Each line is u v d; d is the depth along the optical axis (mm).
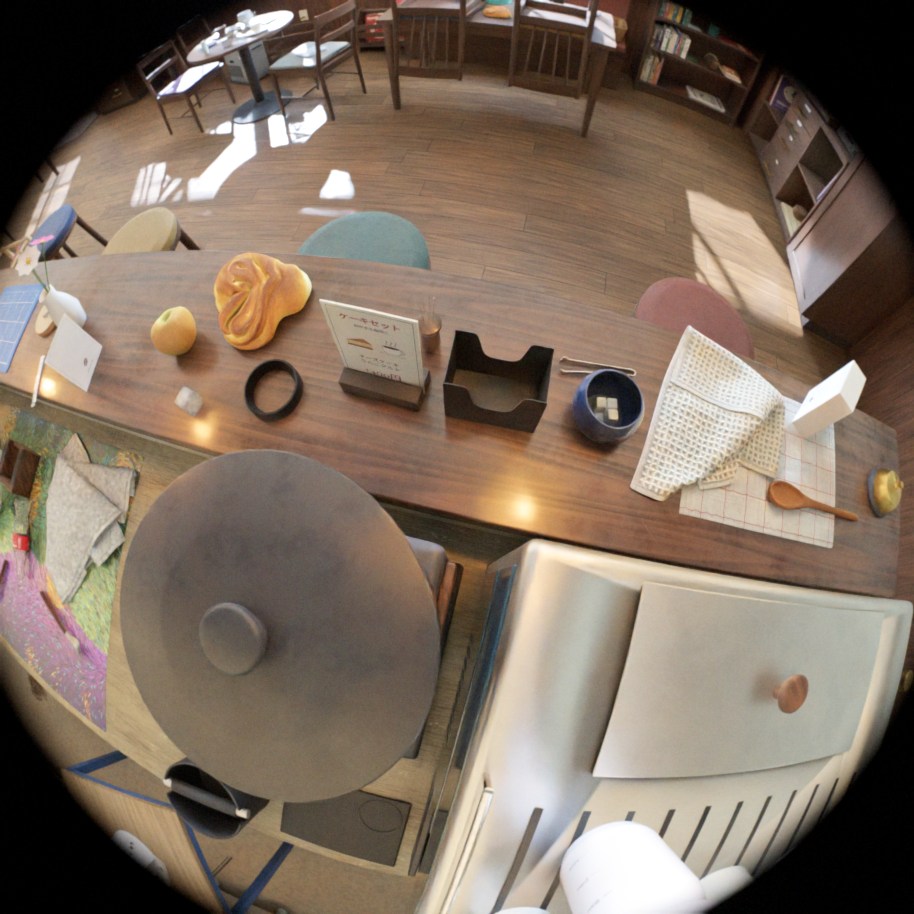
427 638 191
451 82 2235
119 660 612
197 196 2000
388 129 2085
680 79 2195
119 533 661
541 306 591
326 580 193
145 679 180
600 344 578
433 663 188
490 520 522
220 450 543
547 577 274
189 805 474
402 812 560
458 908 209
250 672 166
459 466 538
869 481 524
